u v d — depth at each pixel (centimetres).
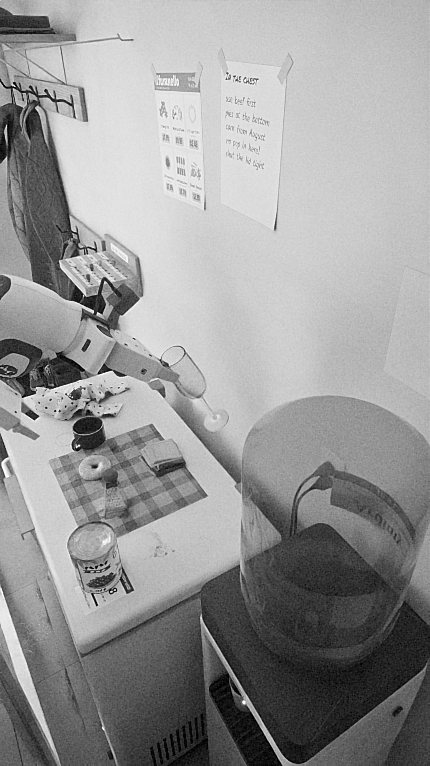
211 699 110.4
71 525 122.9
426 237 70.5
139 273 175.4
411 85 65.6
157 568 112.5
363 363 89.8
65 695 169.3
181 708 135.9
